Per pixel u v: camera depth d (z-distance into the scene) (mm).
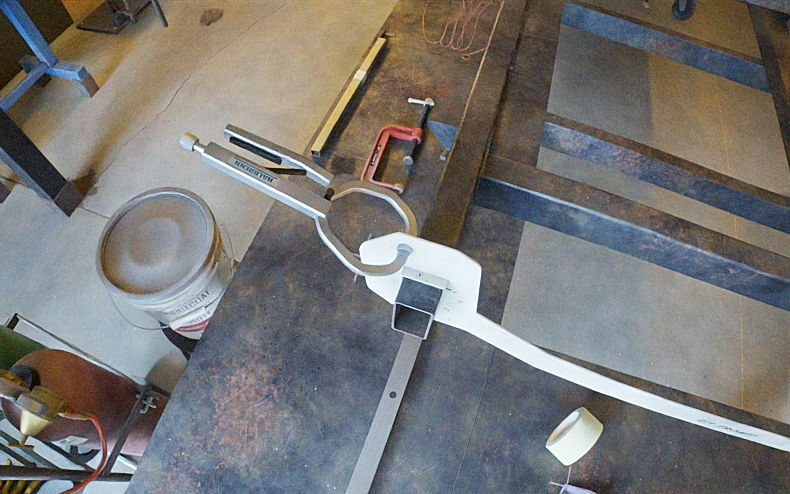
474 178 614
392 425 829
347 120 1196
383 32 1353
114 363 1850
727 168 2389
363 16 3035
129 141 2483
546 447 801
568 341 1896
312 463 795
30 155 1870
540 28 1422
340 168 1117
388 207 1061
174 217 1039
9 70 2804
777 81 1340
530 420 827
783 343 1854
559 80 2714
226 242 2143
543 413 833
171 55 2873
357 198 1073
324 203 481
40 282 2040
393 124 1188
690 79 2789
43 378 800
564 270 2062
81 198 2276
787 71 1370
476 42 1370
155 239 1012
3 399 781
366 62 1278
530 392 853
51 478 742
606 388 668
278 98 2617
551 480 771
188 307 1048
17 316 1106
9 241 2160
